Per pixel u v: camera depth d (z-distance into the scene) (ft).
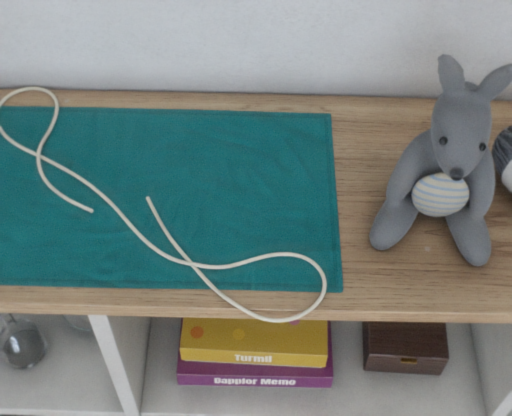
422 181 2.455
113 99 3.076
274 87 3.103
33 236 2.614
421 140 2.423
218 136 2.947
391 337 3.383
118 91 3.108
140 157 2.866
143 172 2.817
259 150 2.902
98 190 2.737
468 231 2.536
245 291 2.491
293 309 2.451
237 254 2.584
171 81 3.082
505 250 2.622
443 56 2.145
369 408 3.361
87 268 2.533
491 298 2.492
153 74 3.050
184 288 2.490
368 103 3.092
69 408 3.329
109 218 2.673
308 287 2.503
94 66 3.016
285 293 2.489
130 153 2.878
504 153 2.686
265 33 2.864
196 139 2.934
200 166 2.842
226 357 3.248
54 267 2.532
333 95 3.137
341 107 3.073
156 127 2.972
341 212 2.717
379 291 2.502
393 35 2.862
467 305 2.473
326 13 2.779
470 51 2.921
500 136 2.752
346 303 2.469
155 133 2.950
